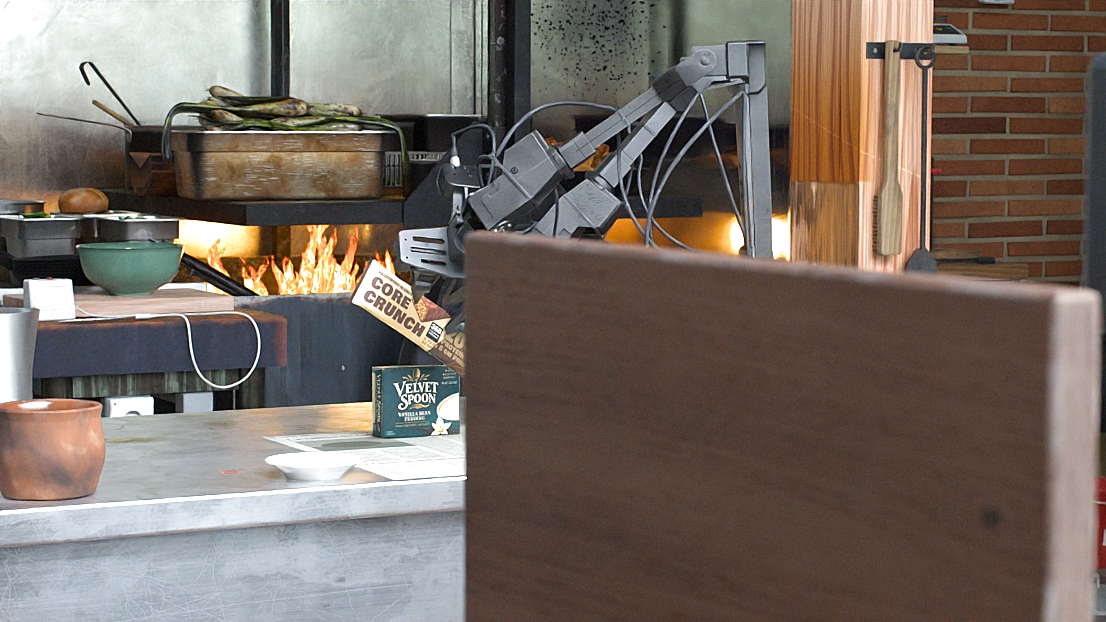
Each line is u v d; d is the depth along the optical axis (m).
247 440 3.123
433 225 5.347
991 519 0.810
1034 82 7.748
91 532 2.625
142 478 2.800
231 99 5.370
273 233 6.479
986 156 7.687
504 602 1.119
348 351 5.213
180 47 6.414
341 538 2.797
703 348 0.963
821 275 0.892
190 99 6.437
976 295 0.813
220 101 5.452
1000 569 0.807
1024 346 0.793
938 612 0.837
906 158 5.296
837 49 5.295
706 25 5.765
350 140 5.398
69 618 2.652
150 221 5.258
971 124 7.644
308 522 2.748
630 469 1.015
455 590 2.870
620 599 1.026
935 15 7.550
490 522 1.128
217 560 2.727
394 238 6.742
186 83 6.428
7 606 2.618
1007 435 0.802
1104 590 5.280
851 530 0.880
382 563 2.823
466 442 1.147
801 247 5.448
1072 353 0.783
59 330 4.573
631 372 1.012
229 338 4.733
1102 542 7.050
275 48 6.425
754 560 0.936
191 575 2.714
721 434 0.953
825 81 5.338
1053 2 7.762
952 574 0.829
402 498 2.796
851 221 5.274
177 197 5.550
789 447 0.913
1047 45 7.763
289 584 2.770
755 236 2.843
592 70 6.241
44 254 5.288
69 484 2.637
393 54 6.702
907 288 0.846
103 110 6.031
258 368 4.783
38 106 6.248
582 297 1.046
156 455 2.985
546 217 3.208
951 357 0.826
